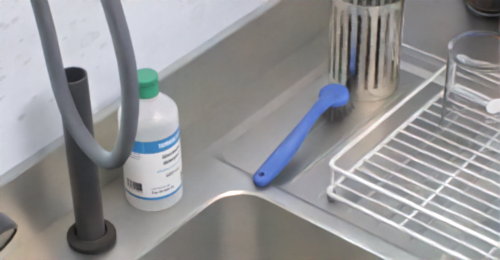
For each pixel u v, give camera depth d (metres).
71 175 1.339
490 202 1.437
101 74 1.427
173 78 1.515
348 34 1.662
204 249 1.486
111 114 1.446
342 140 1.549
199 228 1.460
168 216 1.439
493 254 1.359
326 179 1.490
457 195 1.447
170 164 1.412
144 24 1.453
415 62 1.680
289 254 1.478
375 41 1.557
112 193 1.480
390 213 1.427
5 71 1.298
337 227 1.407
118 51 0.794
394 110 1.493
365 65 1.657
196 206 1.451
